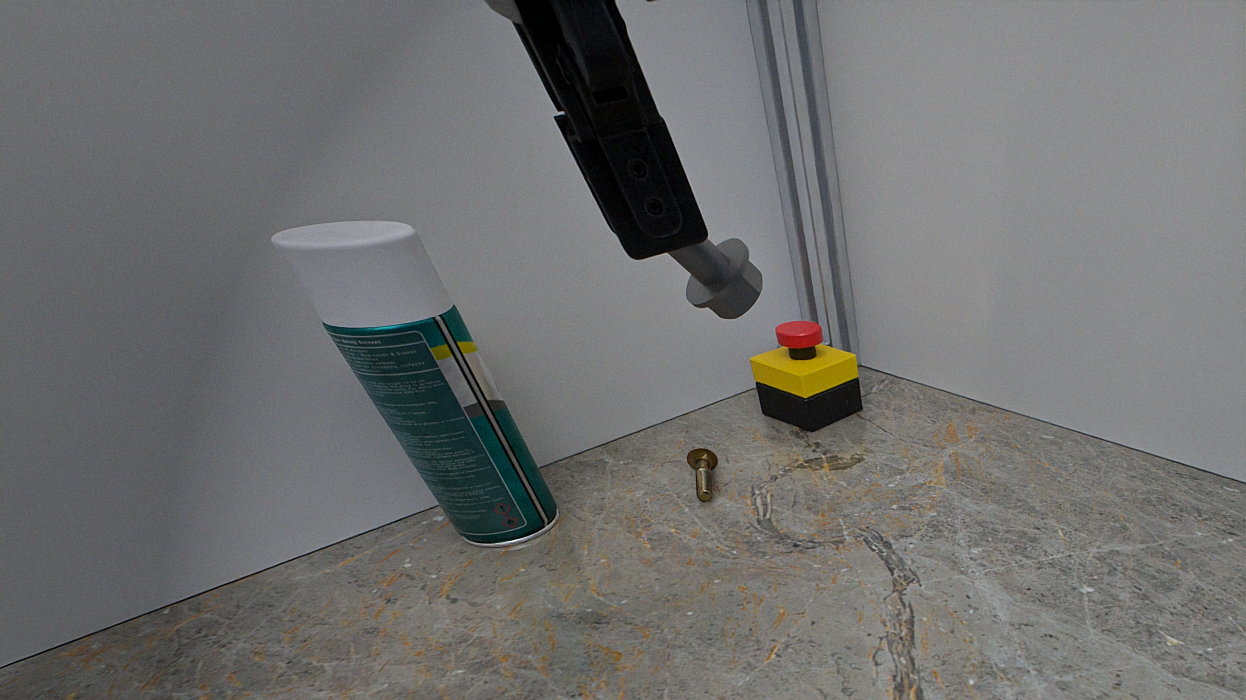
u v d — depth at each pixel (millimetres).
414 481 470
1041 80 473
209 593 405
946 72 507
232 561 410
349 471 439
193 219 348
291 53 352
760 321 648
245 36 338
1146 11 418
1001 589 436
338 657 368
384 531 461
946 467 560
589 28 176
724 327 619
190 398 371
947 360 660
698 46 509
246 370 384
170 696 343
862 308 684
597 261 511
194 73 330
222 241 358
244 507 405
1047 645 396
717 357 625
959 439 601
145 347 351
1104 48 441
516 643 382
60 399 336
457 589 416
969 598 428
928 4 487
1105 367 569
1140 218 488
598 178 231
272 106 354
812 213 604
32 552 347
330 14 358
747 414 626
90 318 334
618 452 560
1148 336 533
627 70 188
